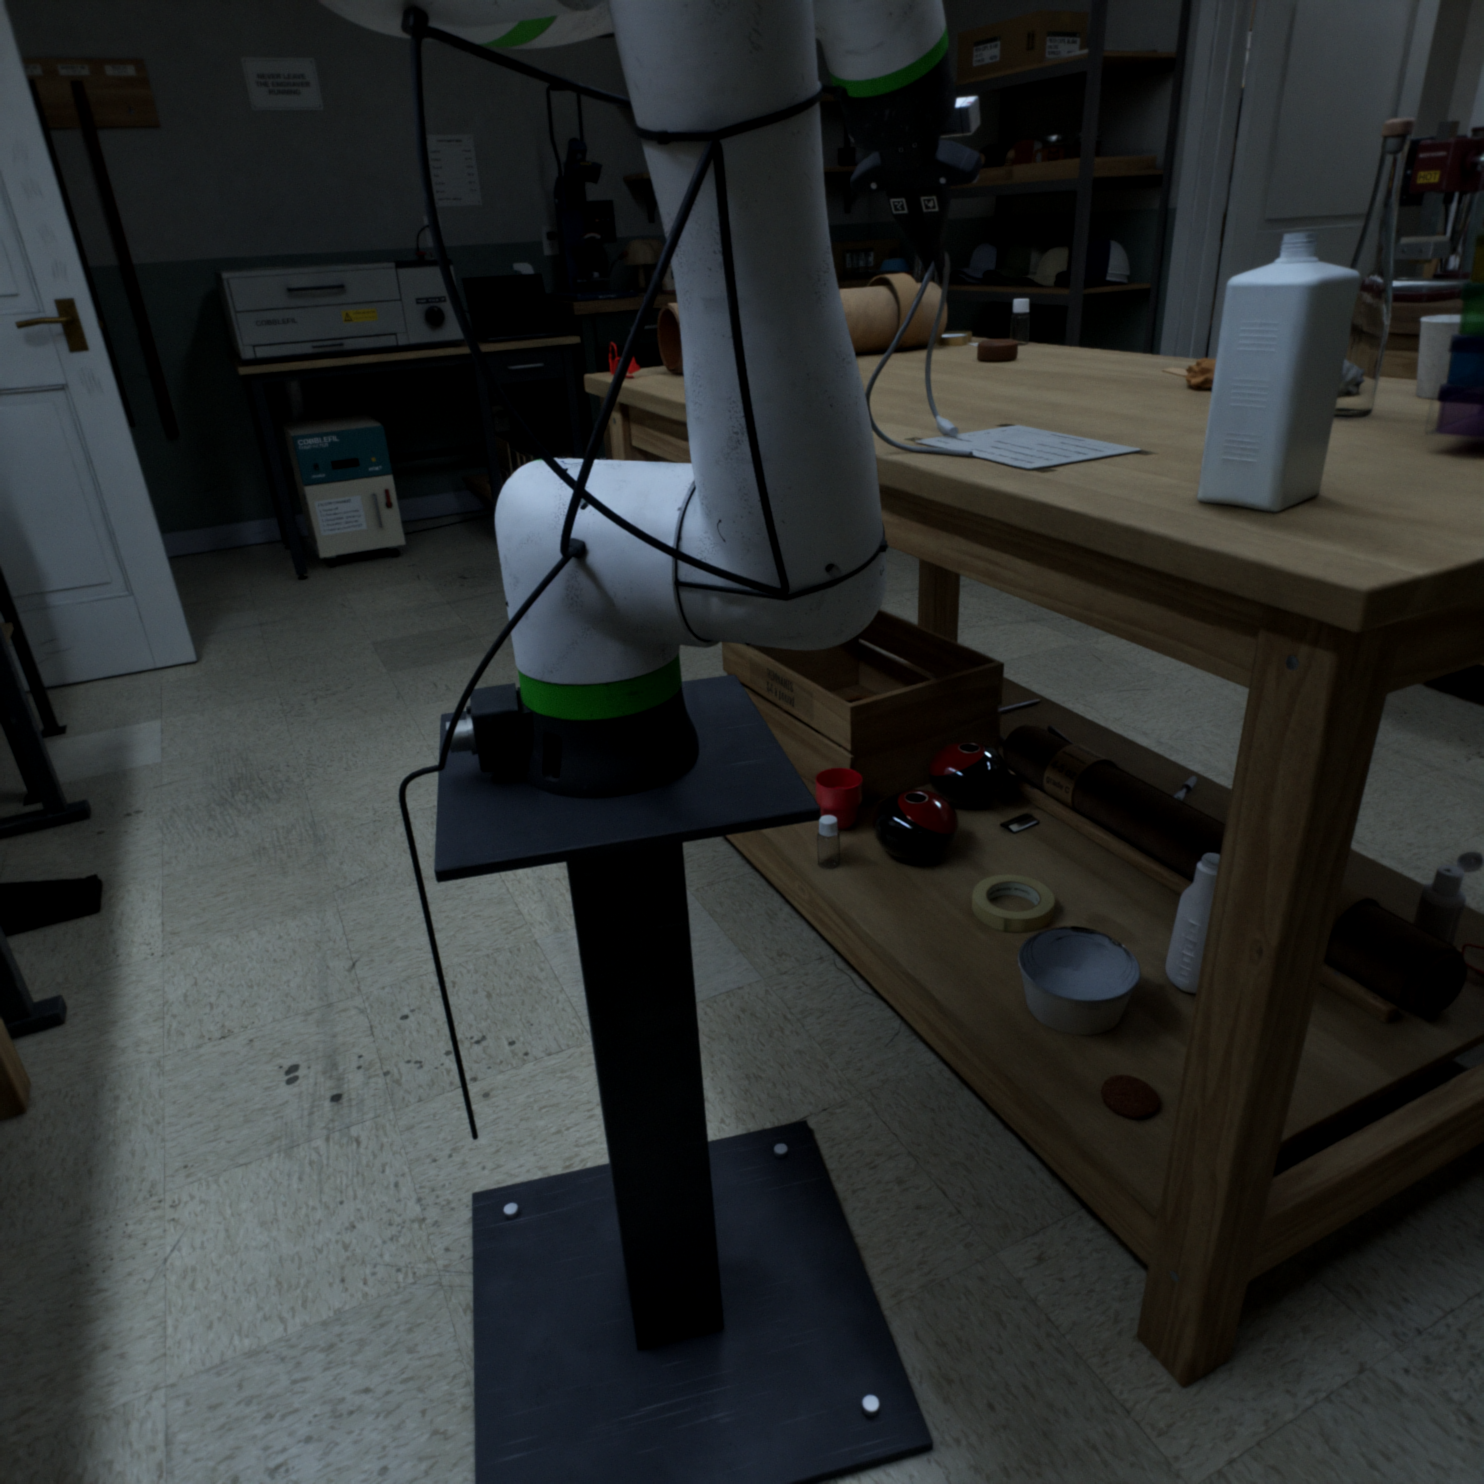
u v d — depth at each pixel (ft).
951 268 15.914
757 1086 5.151
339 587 13.074
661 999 3.262
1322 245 12.895
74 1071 5.482
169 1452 3.711
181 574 13.961
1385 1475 3.454
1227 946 3.052
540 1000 5.811
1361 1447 3.534
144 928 6.622
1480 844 6.739
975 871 5.554
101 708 9.913
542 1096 5.161
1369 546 2.588
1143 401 4.657
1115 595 3.192
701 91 1.752
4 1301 4.284
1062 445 3.822
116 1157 4.943
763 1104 5.044
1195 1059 3.281
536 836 2.664
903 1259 4.257
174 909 6.798
